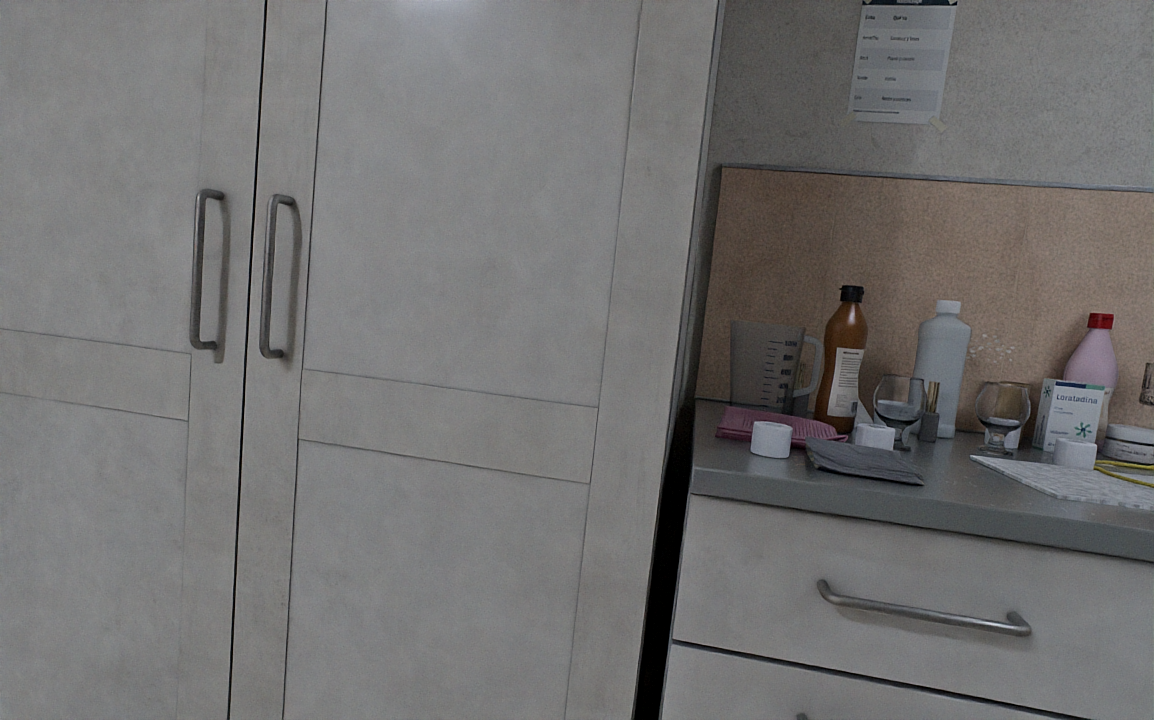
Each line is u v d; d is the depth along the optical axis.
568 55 0.701
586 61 0.698
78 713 0.904
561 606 0.752
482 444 0.752
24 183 0.853
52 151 0.840
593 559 0.737
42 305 0.862
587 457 0.729
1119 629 0.640
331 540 0.804
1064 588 0.646
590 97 0.700
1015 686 0.662
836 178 1.155
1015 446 1.009
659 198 0.692
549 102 0.709
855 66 1.146
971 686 0.671
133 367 0.839
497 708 0.778
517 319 0.735
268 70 0.769
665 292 0.698
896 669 0.684
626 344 0.711
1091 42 1.075
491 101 0.721
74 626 0.894
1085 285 1.092
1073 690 0.652
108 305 0.842
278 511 0.813
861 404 1.083
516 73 0.714
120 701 0.888
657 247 0.696
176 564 0.852
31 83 0.838
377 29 0.741
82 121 0.828
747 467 0.710
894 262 1.147
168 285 0.822
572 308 0.722
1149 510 0.693
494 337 0.742
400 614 0.793
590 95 0.700
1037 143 1.101
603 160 0.703
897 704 0.686
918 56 1.125
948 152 1.129
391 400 0.770
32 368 0.871
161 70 0.800
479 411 0.750
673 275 0.695
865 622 0.686
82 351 0.852
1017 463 0.863
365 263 0.766
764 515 0.698
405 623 0.793
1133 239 1.073
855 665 0.692
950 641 0.671
